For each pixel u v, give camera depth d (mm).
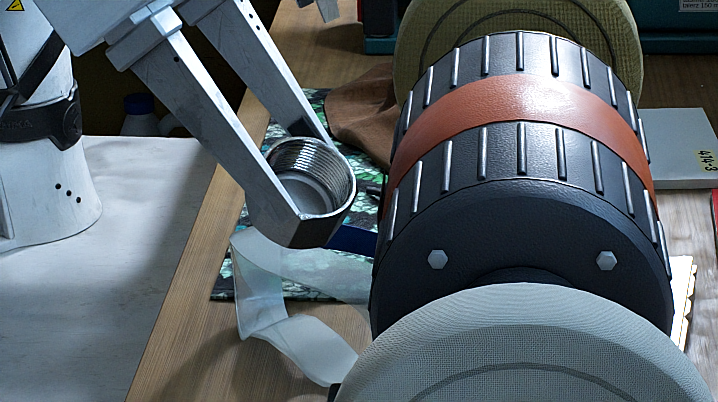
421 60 1026
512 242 723
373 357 619
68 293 1601
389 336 622
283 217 779
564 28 1011
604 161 769
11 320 1555
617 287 728
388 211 796
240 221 1286
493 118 790
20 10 1613
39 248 1691
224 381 1076
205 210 1312
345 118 1467
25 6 1615
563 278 728
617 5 1005
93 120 3011
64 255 1675
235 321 1148
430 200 740
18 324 1548
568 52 883
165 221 1740
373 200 1313
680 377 601
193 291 1189
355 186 803
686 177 1323
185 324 1146
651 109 1454
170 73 763
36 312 1568
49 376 1461
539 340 594
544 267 727
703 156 1359
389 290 740
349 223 1277
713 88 1518
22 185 1679
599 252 722
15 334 1531
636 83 1023
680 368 607
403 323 622
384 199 862
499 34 900
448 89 854
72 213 1714
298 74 1581
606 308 611
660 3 1588
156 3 769
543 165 740
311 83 1559
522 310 599
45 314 1564
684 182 1321
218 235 1271
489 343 596
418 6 1015
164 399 1058
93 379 1454
